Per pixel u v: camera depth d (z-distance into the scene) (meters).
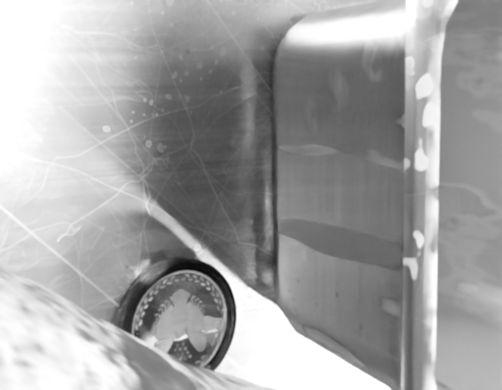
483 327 0.371
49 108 0.318
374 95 0.310
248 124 0.366
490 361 0.360
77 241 0.330
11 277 0.052
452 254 0.382
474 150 0.368
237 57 0.359
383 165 0.309
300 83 0.344
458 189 0.376
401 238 0.303
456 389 0.345
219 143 0.359
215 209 0.362
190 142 0.352
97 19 0.324
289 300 0.365
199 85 0.351
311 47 0.339
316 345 0.401
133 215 0.342
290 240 0.360
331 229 0.337
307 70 0.340
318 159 0.340
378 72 0.307
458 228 0.378
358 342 0.331
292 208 0.357
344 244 0.331
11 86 0.309
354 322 0.331
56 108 0.319
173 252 0.354
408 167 0.277
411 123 0.275
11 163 0.313
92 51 0.324
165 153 0.346
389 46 0.303
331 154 0.333
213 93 0.355
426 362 0.292
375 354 0.324
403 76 0.294
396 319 0.311
